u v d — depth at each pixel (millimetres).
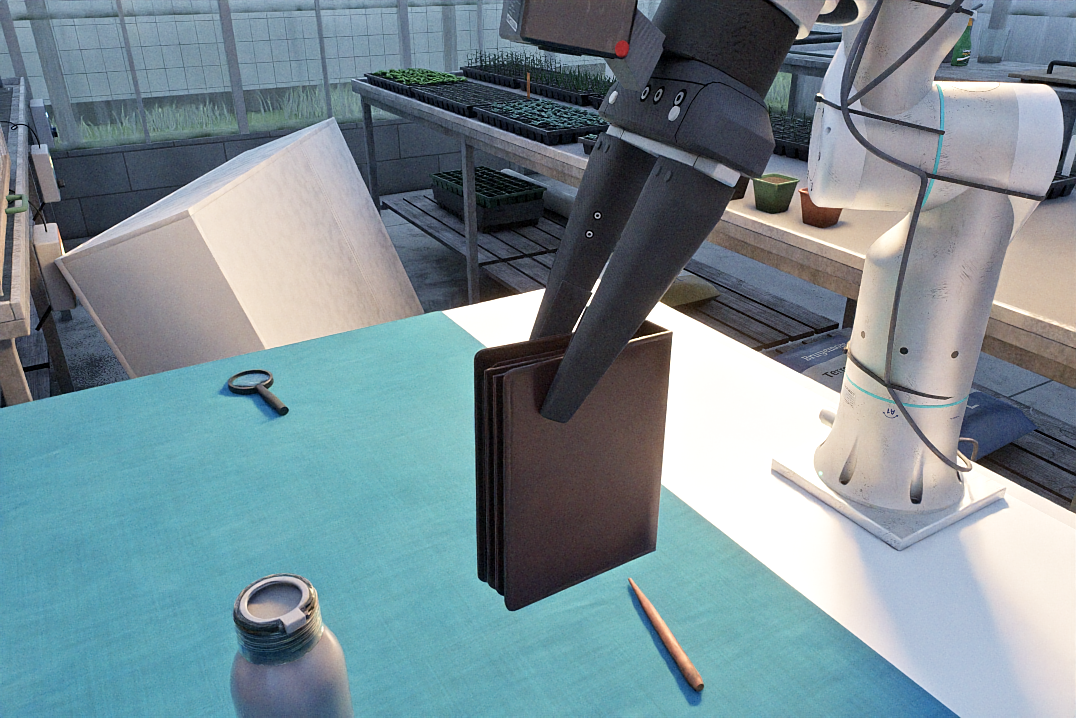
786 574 798
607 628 734
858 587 781
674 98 307
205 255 1780
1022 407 2097
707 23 305
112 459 991
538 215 3553
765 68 315
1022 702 659
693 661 699
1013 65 3540
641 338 376
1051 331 1186
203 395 1137
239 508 900
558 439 365
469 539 849
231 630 735
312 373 1195
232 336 1865
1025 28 4927
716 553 825
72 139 4450
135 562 820
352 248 2565
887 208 776
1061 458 1883
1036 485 1787
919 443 840
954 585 782
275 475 958
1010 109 709
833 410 974
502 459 362
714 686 674
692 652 708
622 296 317
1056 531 855
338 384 1163
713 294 2704
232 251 1865
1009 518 875
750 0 301
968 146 713
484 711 654
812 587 781
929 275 767
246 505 905
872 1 304
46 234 1864
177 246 1774
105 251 1788
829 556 822
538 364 345
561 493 378
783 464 945
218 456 996
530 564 381
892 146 725
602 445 383
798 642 717
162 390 1151
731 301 2764
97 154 4223
